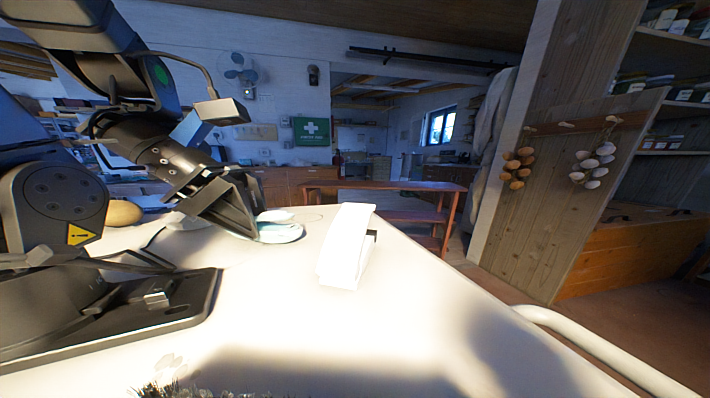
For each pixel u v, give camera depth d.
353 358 0.119
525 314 0.173
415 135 4.759
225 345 0.127
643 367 0.128
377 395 0.101
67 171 0.124
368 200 3.787
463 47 2.186
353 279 0.168
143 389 0.075
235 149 2.071
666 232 1.105
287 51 1.860
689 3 0.853
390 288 0.182
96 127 0.196
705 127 1.196
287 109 2.038
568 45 0.925
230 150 2.064
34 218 0.108
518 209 1.206
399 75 2.311
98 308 0.135
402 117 5.342
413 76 2.340
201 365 0.115
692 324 1.000
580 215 0.944
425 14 1.705
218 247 0.264
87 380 0.108
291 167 1.878
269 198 1.960
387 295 0.173
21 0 0.143
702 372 0.778
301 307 0.159
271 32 1.784
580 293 1.152
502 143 1.258
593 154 0.823
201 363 0.116
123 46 0.181
